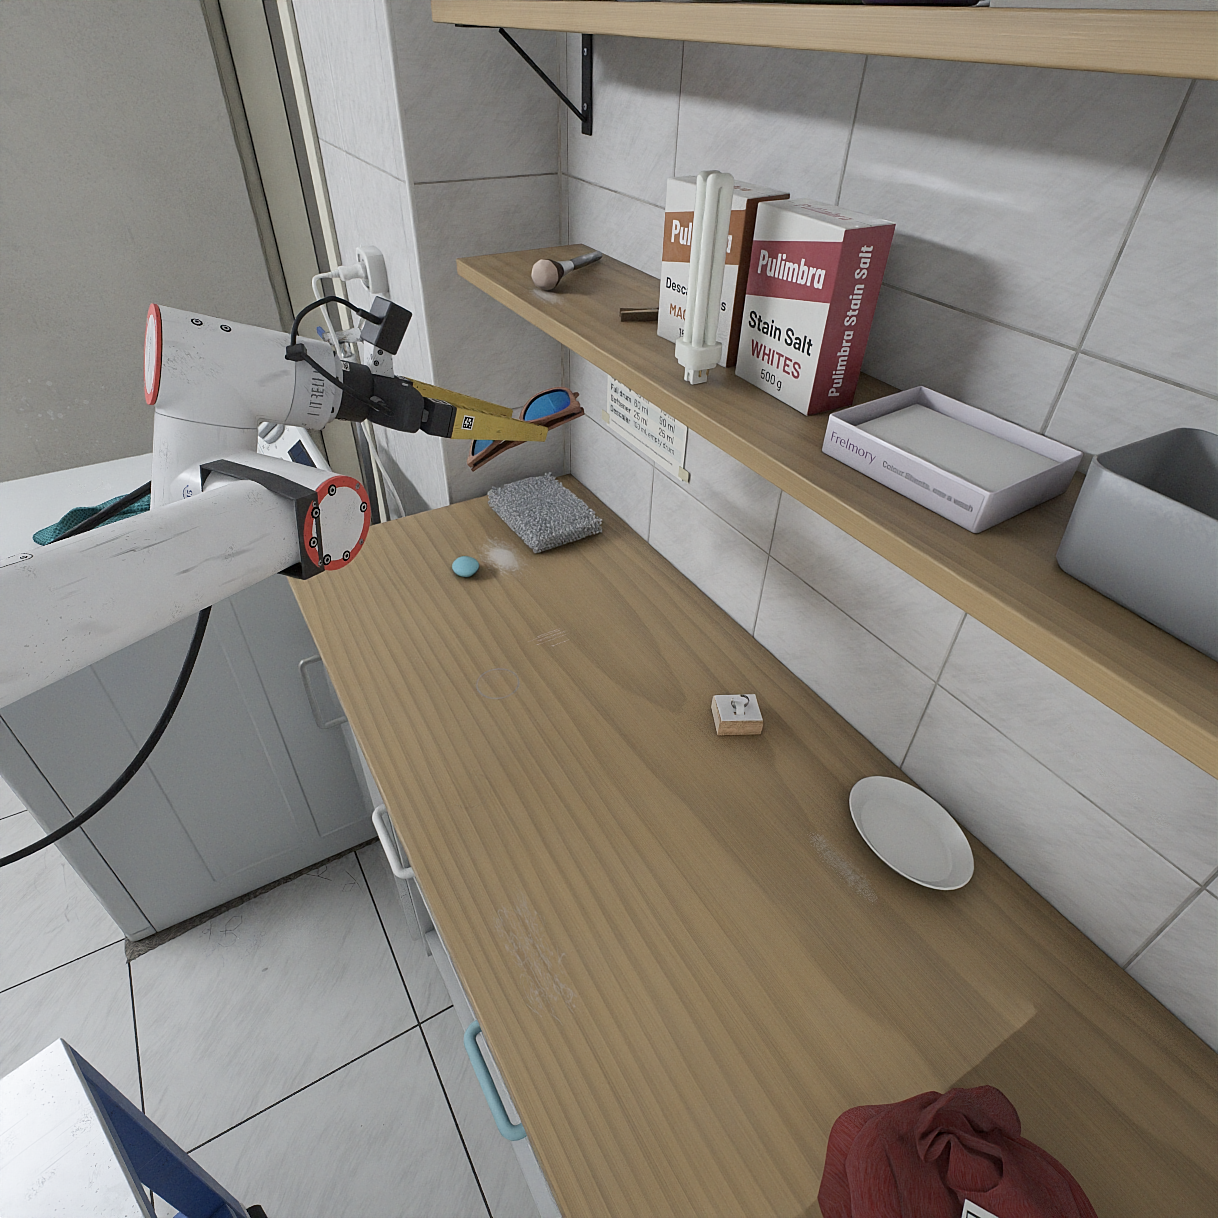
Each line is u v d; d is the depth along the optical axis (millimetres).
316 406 652
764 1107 554
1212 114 420
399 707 860
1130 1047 592
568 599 1025
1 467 1928
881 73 583
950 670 708
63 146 1685
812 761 812
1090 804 623
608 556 1107
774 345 616
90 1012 1401
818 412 610
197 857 1456
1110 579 415
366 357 698
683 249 676
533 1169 1153
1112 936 644
